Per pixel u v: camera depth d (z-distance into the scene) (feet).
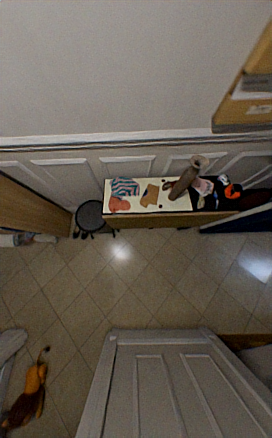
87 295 3.724
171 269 3.916
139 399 1.823
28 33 0.865
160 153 1.973
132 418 1.631
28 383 2.837
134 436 1.455
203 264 3.937
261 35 0.884
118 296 3.686
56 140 1.637
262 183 2.974
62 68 1.033
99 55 0.968
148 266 3.974
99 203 3.313
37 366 3.047
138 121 1.472
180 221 2.656
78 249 4.260
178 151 1.941
